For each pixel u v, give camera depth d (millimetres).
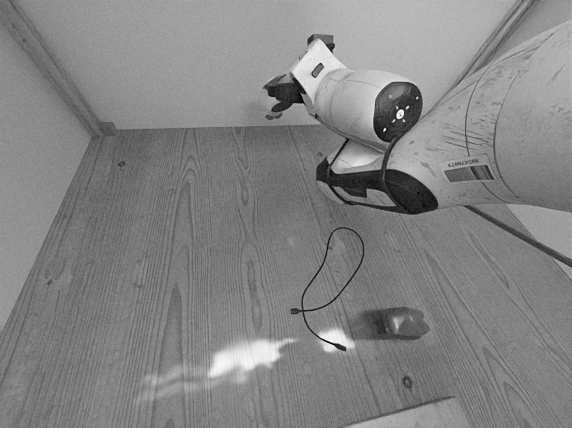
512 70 118
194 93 748
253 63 698
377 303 546
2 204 471
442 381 468
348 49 708
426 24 682
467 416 439
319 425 412
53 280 511
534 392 471
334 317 520
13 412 387
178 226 617
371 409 432
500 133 119
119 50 614
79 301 492
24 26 519
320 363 467
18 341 443
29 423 381
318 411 423
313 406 427
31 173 543
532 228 707
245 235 619
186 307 504
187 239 597
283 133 889
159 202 655
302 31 646
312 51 320
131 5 542
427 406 433
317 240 630
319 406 428
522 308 572
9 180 490
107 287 513
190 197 675
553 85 97
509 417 444
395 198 206
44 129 591
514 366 495
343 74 314
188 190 689
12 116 509
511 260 650
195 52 647
